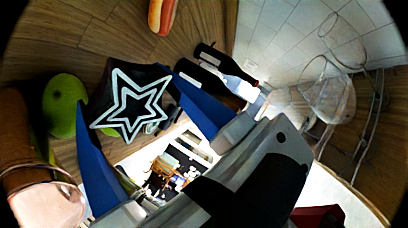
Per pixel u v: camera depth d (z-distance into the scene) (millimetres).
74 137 147
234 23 418
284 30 304
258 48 529
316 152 266
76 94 82
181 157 5637
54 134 69
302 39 282
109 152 275
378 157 75
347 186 249
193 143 6852
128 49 172
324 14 142
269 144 62
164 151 5710
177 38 273
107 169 51
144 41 192
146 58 228
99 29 102
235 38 567
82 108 54
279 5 219
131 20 136
